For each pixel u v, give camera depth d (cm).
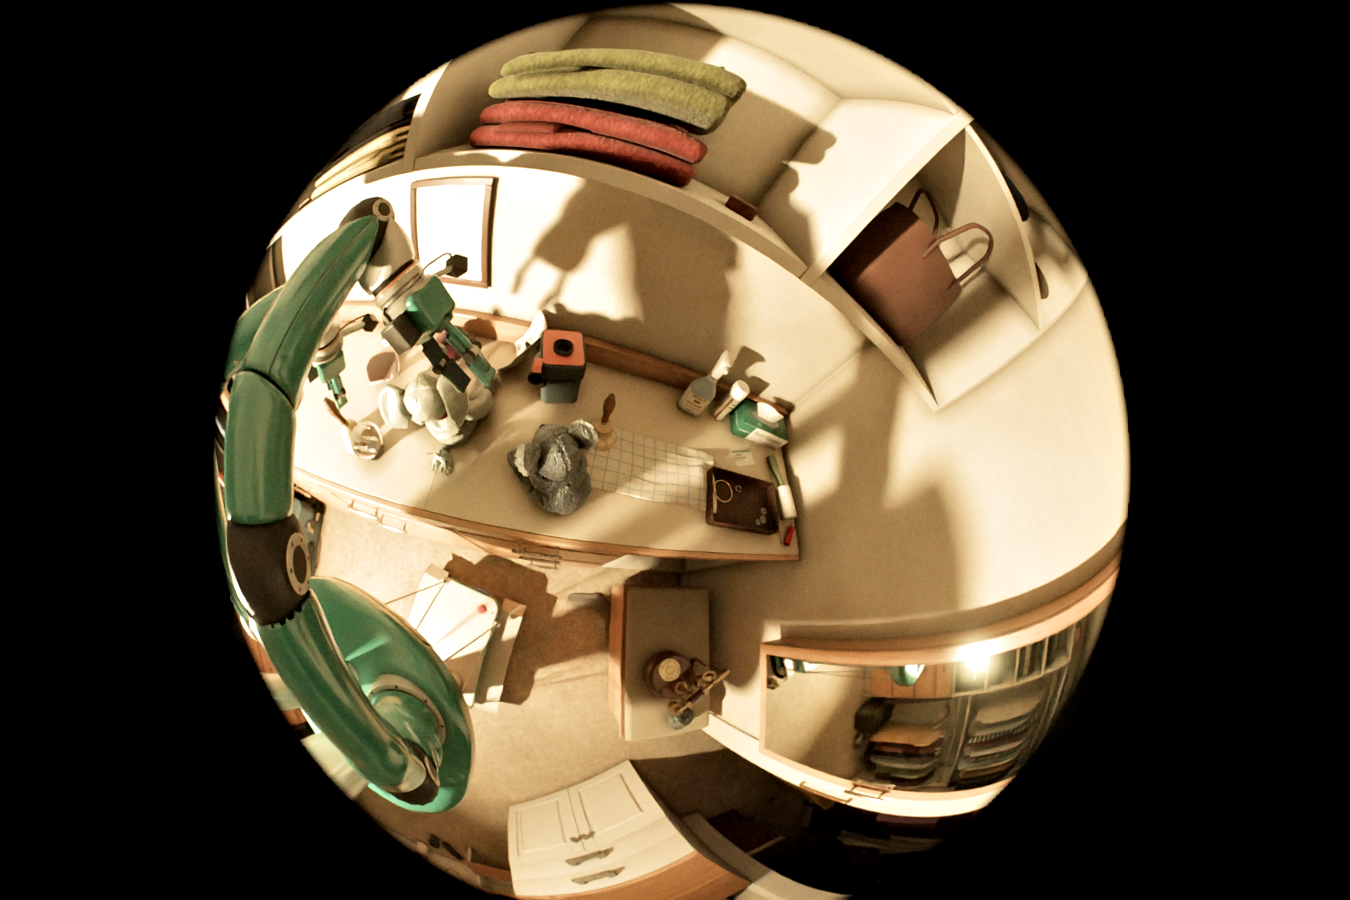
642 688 78.9
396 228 9.9
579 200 36.1
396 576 84.2
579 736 90.4
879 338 31.3
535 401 61.1
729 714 84.1
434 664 28.3
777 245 22.5
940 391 42.0
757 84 13.1
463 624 78.8
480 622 82.6
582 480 51.5
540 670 99.6
